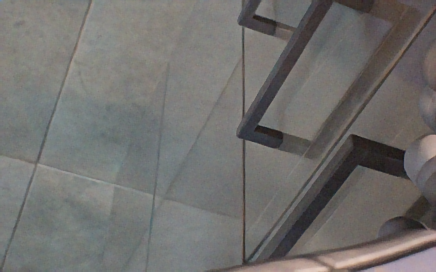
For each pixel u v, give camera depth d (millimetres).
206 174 759
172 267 784
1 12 1255
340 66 504
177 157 915
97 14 1253
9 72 1348
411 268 80
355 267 79
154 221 937
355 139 374
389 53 438
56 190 1578
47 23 1269
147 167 1092
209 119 814
